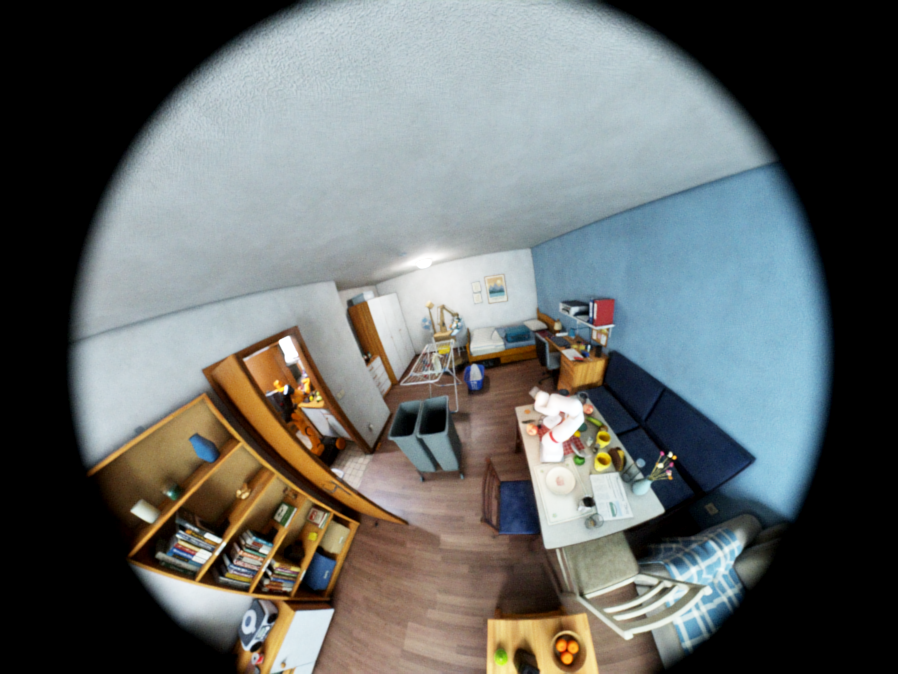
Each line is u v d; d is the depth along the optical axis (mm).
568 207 948
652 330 934
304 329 1421
